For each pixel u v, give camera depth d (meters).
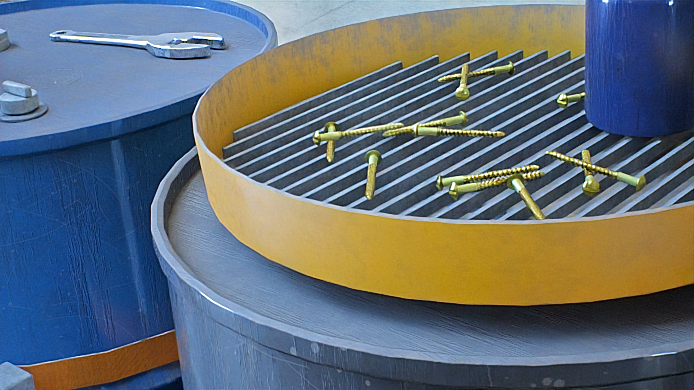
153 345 1.235
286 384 0.771
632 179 0.829
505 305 0.785
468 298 0.727
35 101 1.206
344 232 0.740
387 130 0.944
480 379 0.696
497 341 0.744
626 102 0.896
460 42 1.150
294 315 0.792
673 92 0.888
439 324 0.768
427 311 0.785
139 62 1.355
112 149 1.146
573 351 0.727
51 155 1.124
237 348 0.796
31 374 1.170
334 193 0.877
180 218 0.950
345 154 0.940
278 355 0.765
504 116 0.990
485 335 0.752
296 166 0.930
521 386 0.693
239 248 0.892
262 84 1.051
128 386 1.236
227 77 0.999
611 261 0.710
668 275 0.724
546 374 0.689
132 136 1.154
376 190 0.938
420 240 0.718
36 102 1.208
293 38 1.700
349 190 0.858
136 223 1.184
